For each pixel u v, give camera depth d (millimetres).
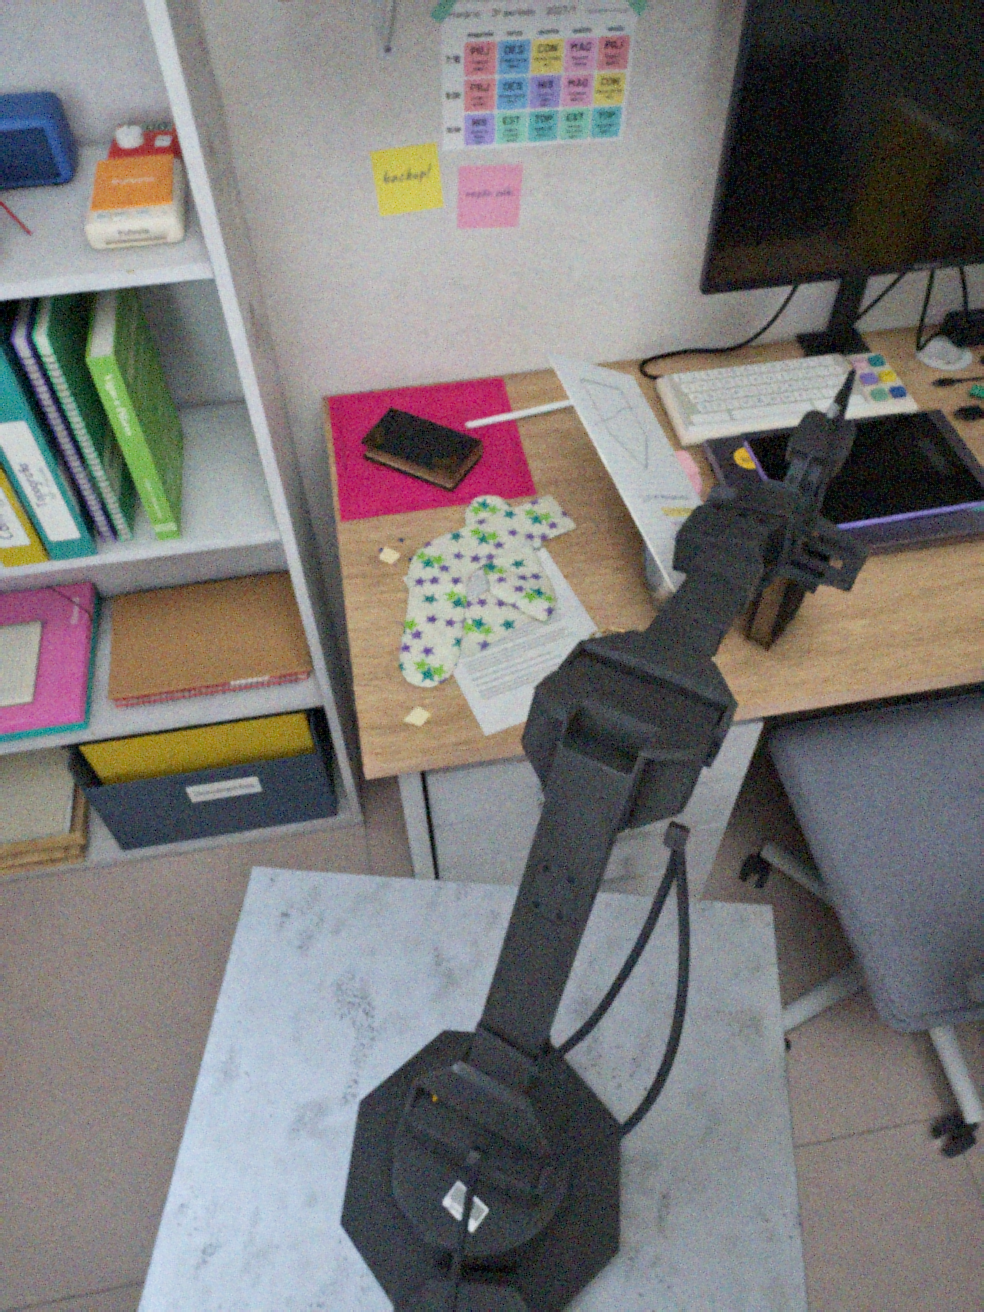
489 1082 615
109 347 970
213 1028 820
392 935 869
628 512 1203
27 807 1668
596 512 1204
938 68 976
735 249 1093
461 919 877
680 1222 732
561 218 1215
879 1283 1339
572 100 1107
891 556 1155
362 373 1336
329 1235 728
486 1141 638
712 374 1322
